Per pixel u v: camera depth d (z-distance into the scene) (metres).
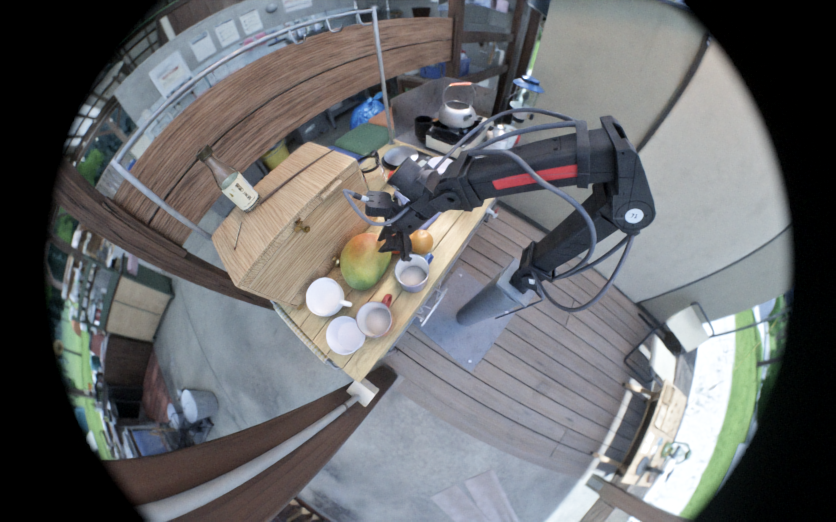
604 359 1.044
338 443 0.275
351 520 0.655
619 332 1.106
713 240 0.350
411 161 0.305
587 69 0.418
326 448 0.242
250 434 0.158
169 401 0.824
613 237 0.980
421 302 0.579
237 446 0.124
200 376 1.012
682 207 0.467
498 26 1.011
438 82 0.746
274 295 0.404
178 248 0.321
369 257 0.466
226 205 1.474
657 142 0.405
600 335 1.121
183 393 0.721
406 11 1.176
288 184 0.383
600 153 0.129
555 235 0.295
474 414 0.995
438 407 1.025
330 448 0.248
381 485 0.810
